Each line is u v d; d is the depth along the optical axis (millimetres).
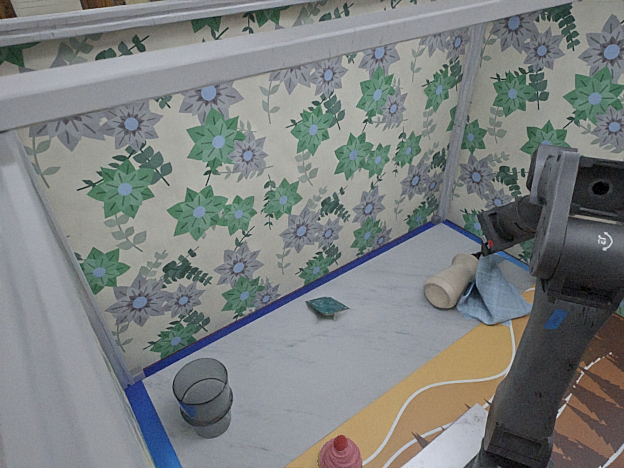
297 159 748
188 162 628
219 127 630
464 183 1031
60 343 98
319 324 846
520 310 840
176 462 642
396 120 851
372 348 796
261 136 681
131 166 581
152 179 608
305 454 646
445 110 929
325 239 901
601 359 767
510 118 873
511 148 896
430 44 804
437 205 1102
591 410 690
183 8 507
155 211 635
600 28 693
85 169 548
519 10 376
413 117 877
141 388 746
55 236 552
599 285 377
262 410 702
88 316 632
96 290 641
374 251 1030
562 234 378
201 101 594
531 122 841
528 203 636
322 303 868
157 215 640
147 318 724
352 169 845
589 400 704
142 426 690
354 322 848
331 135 768
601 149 757
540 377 449
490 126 917
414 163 956
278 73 644
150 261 672
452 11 329
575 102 763
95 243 604
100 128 535
